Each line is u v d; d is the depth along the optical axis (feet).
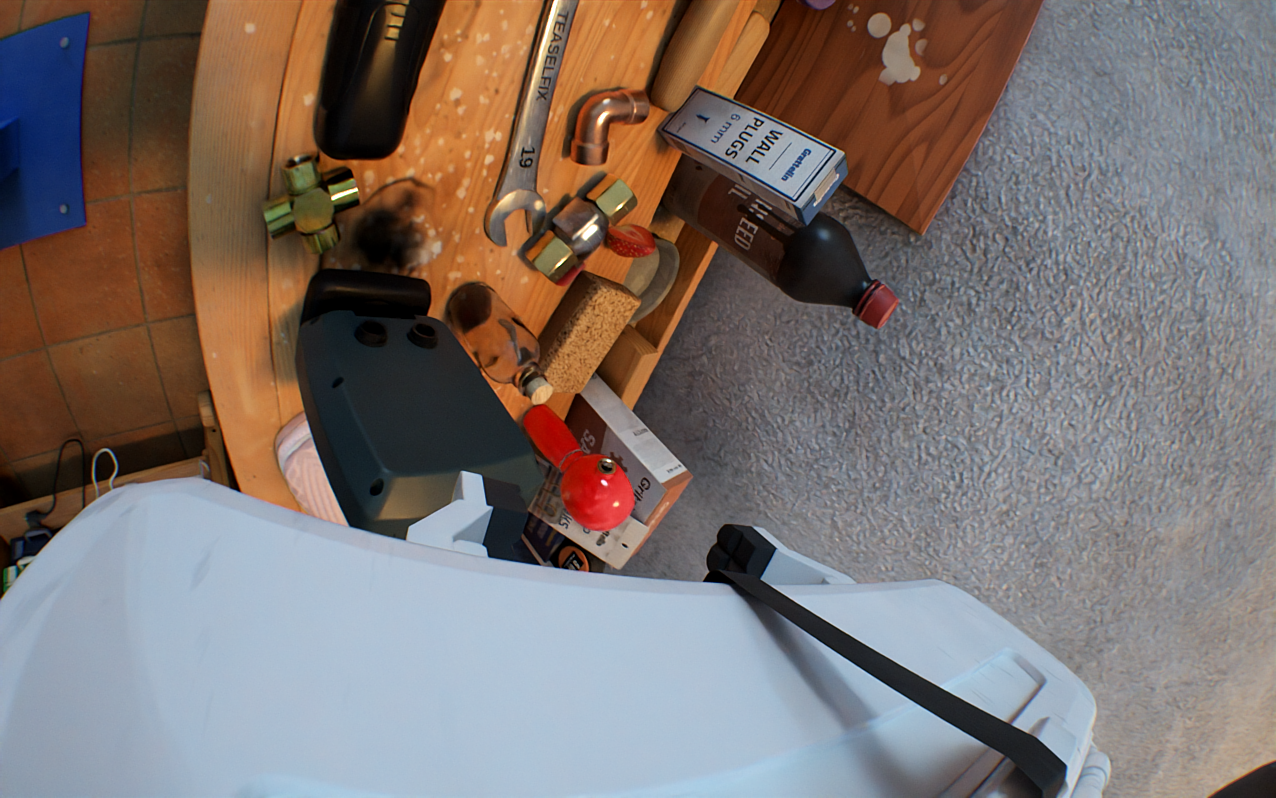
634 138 1.000
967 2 0.796
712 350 1.818
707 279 1.774
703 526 2.013
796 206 0.833
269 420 0.797
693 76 0.856
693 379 1.914
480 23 0.585
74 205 1.142
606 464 1.297
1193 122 0.446
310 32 0.413
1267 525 0.371
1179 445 0.685
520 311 1.158
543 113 0.778
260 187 0.520
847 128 1.160
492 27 0.603
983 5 0.773
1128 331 0.787
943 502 1.273
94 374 1.815
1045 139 0.841
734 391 1.779
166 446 2.697
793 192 0.838
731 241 1.199
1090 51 0.631
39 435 1.422
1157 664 0.654
